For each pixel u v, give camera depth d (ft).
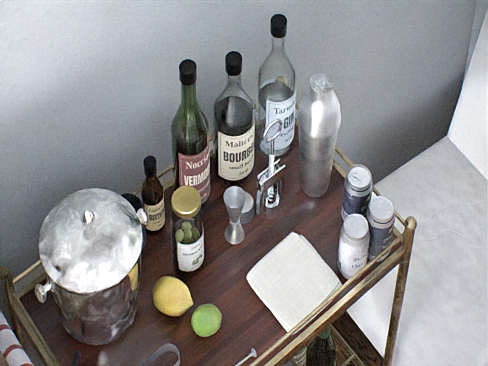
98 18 6.046
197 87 7.005
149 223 6.667
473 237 8.209
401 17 8.358
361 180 6.581
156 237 6.751
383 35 8.303
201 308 6.256
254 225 6.813
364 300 7.903
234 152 6.735
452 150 8.749
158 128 6.935
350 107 8.501
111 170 6.814
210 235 6.764
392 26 8.331
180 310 6.300
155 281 6.555
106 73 6.325
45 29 5.798
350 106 8.493
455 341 7.654
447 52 9.193
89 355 6.240
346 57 8.088
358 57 8.208
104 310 5.987
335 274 6.537
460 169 8.620
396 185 8.512
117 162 6.816
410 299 7.866
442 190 8.477
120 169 6.873
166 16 6.443
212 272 6.598
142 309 6.434
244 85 7.357
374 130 8.967
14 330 6.585
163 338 6.316
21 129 6.055
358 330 9.656
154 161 6.429
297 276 6.523
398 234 6.761
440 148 8.760
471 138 8.616
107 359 6.226
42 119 6.137
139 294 6.308
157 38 6.487
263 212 6.813
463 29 9.192
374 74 8.505
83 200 6.104
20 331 6.605
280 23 6.519
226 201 6.602
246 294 6.505
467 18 9.144
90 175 6.693
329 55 7.910
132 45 6.362
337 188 6.995
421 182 8.526
